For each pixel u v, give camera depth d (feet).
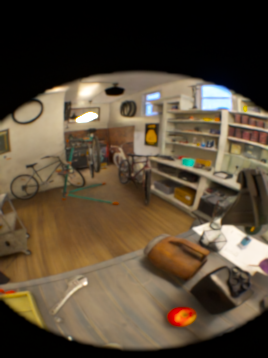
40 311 0.906
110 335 0.793
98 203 8.306
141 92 8.232
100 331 0.827
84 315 0.984
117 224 6.660
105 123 14.357
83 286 1.320
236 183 4.991
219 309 0.860
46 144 8.016
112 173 13.329
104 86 6.534
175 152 8.953
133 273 1.532
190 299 1.195
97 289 1.305
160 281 1.433
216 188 6.608
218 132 5.153
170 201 8.467
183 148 8.259
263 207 0.514
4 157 6.753
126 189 10.065
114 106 12.329
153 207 8.033
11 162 7.316
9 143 6.322
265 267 0.967
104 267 1.592
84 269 1.536
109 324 0.920
